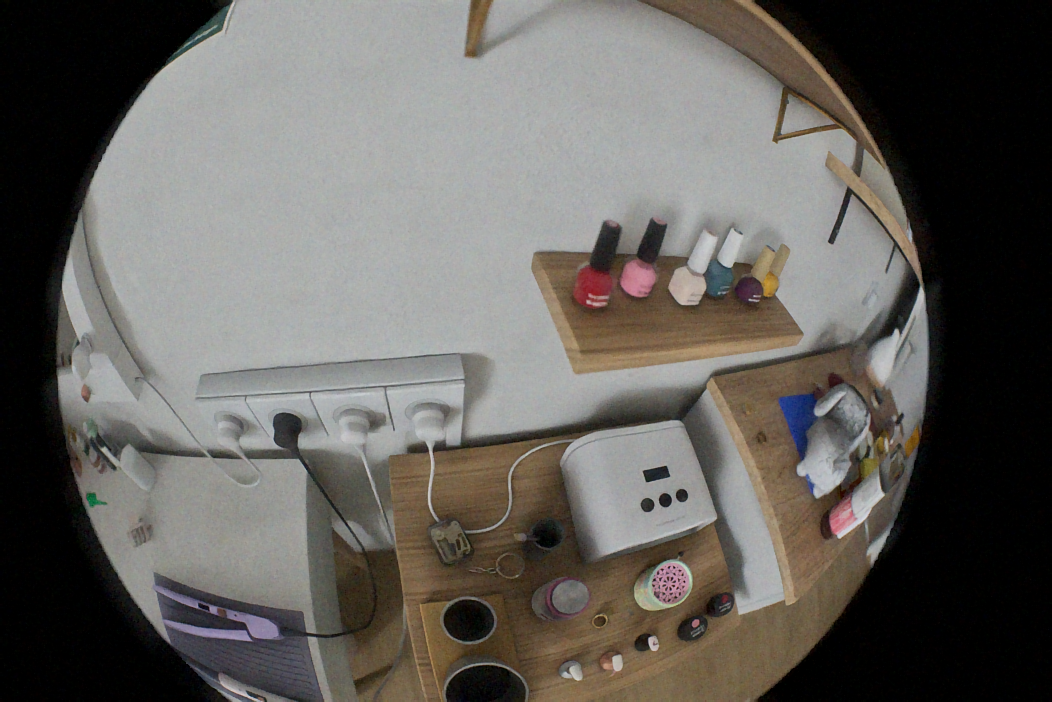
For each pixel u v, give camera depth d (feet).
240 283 0.972
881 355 1.804
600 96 0.769
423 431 1.295
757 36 0.312
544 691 1.026
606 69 0.706
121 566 0.769
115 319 0.848
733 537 1.569
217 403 1.136
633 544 1.272
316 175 0.804
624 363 0.902
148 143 0.487
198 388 1.151
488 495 1.668
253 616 0.983
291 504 1.498
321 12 0.458
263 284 1.001
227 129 0.611
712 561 1.438
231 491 1.463
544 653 1.165
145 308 0.890
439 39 0.605
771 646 2.376
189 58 0.352
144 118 0.403
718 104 0.773
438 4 0.525
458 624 1.208
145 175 0.560
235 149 0.665
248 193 0.773
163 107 0.431
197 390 1.144
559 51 0.663
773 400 1.754
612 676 1.062
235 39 0.405
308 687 0.866
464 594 1.342
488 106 0.765
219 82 0.490
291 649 0.995
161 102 0.410
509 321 1.337
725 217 1.119
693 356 0.950
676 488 1.433
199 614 0.917
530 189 0.966
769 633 2.579
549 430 2.011
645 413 2.119
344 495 2.255
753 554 1.374
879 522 3.155
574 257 1.122
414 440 1.835
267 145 0.694
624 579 1.408
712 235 0.860
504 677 1.046
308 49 0.534
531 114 0.797
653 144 0.889
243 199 0.780
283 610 1.126
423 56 0.634
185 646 0.678
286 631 1.004
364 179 0.850
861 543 3.046
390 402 1.309
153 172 0.573
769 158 0.918
